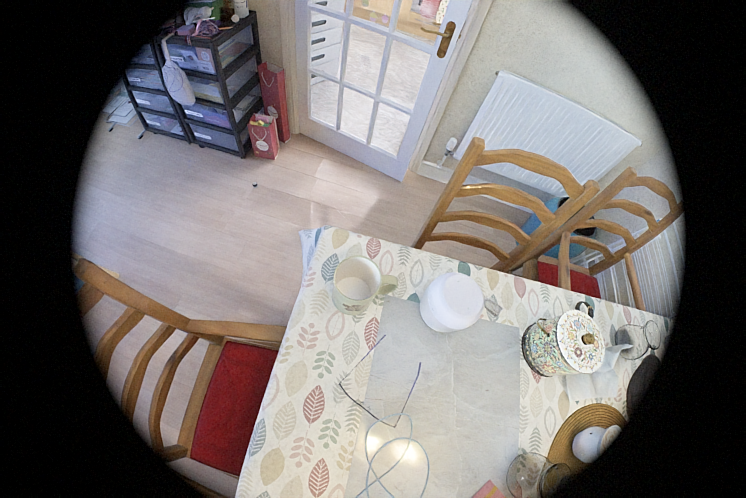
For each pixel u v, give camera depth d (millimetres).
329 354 564
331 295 624
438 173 1916
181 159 1639
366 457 480
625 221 1468
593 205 915
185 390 1071
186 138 1622
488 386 589
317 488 442
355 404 527
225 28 1079
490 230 1828
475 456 512
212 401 710
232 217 1515
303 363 544
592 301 757
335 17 1185
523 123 1376
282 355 545
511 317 684
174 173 1580
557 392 608
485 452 519
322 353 562
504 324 670
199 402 727
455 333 636
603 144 1323
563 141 1390
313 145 1899
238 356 783
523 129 1398
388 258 698
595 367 519
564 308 726
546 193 1825
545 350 571
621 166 1466
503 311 688
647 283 1210
